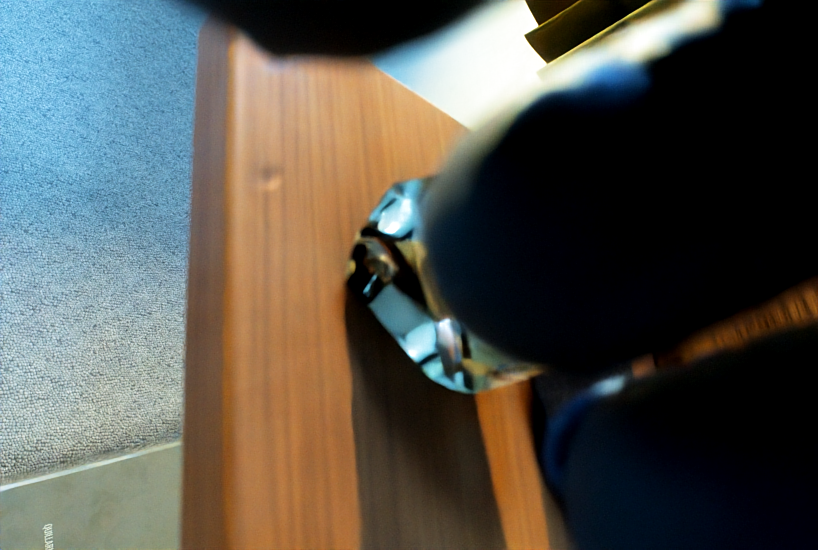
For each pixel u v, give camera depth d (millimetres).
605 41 323
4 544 438
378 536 66
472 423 91
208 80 76
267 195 67
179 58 892
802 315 184
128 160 760
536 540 98
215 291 61
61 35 729
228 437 54
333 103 85
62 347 620
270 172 69
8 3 678
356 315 75
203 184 70
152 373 699
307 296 68
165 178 803
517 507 96
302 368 64
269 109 72
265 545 53
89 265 673
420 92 722
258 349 59
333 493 62
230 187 64
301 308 67
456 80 669
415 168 101
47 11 722
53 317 621
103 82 763
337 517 61
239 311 59
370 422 71
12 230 611
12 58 665
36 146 661
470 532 82
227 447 54
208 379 59
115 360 665
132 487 539
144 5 863
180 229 799
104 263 690
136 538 528
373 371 74
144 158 783
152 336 715
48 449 577
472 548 81
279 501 56
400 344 81
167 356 724
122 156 754
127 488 535
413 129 105
